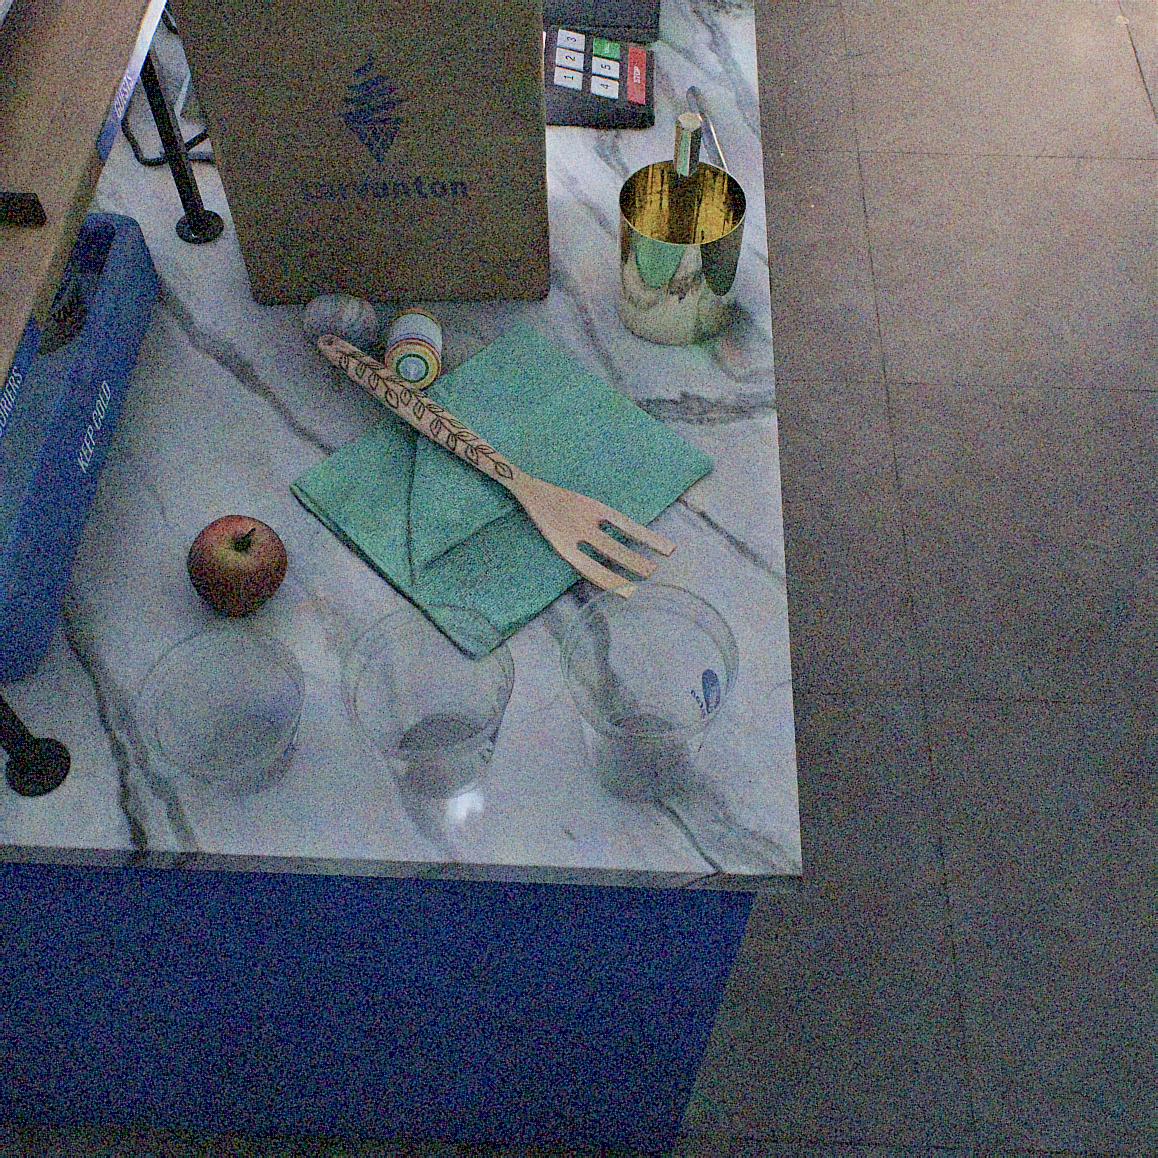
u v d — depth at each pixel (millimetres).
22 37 827
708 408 937
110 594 848
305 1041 1127
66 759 779
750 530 876
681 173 883
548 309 992
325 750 785
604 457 900
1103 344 2213
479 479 881
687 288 922
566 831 756
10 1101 1407
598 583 832
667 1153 1502
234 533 802
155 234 1038
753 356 965
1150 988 1608
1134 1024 1584
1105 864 1697
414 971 938
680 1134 1514
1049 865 1697
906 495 2034
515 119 860
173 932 884
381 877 777
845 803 1745
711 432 924
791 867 744
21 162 759
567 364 948
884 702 1830
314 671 816
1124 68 2639
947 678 1852
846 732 1804
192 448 916
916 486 2044
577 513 860
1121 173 2459
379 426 918
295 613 840
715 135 1090
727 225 963
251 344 972
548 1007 1004
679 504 889
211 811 763
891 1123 1521
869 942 1640
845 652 1876
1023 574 1951
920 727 1808
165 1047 1167
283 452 914
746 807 765
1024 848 1710
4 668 793
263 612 840
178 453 913
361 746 787
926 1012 1592
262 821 760
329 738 790
